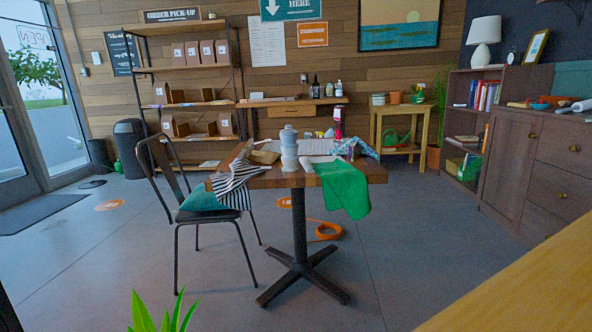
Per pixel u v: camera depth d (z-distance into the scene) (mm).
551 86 1851
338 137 1533
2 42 2646
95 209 2544
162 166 1401
